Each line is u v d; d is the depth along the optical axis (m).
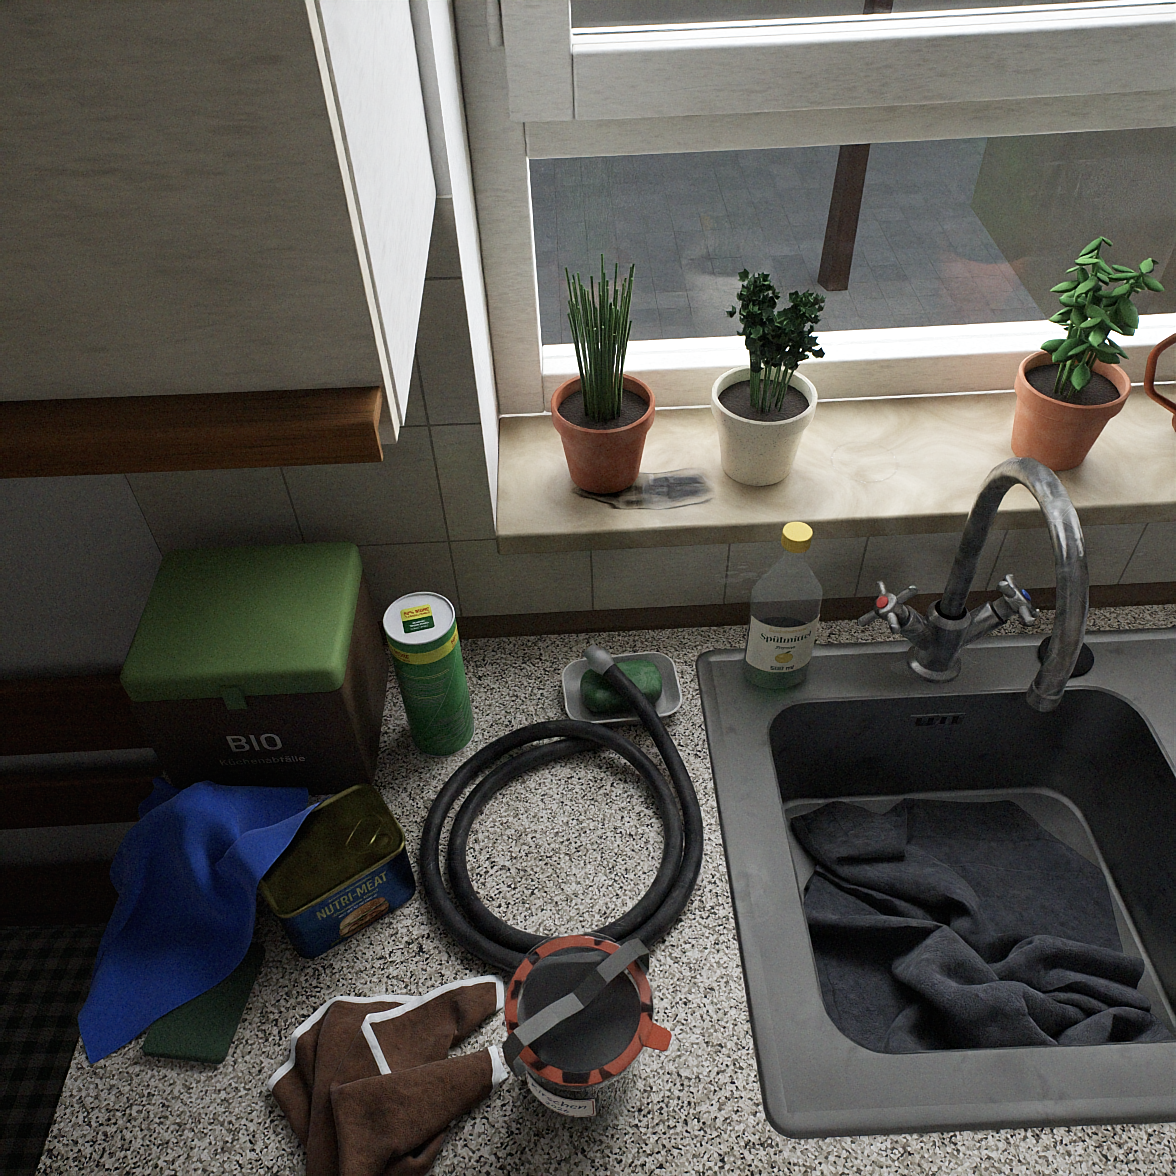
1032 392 1.054
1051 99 0.980
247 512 1.029
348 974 0.888
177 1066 0.838
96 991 0.881
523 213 1.033
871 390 1.207
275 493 1.013
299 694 0.904
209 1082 0.829
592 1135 0.793
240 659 0.893
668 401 1.204
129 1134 0.804
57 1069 1.225
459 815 0.976
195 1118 0.810
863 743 1.135
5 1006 1.280
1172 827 1.017
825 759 1.151
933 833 1.156
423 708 0.987
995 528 1.085
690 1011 0.858
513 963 0.873
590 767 1.032
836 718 1.105
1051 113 0.989
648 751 1.045
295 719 0.928
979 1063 0.823
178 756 0.960
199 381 0.543
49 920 1.406
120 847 0.935
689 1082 0.819
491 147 0.985
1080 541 0.787
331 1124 0.780
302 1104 0.806
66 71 0.433
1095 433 1.071
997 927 1.074
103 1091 0.827
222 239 0.488
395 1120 0.771
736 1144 0.787
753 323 0.996
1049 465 1.104
